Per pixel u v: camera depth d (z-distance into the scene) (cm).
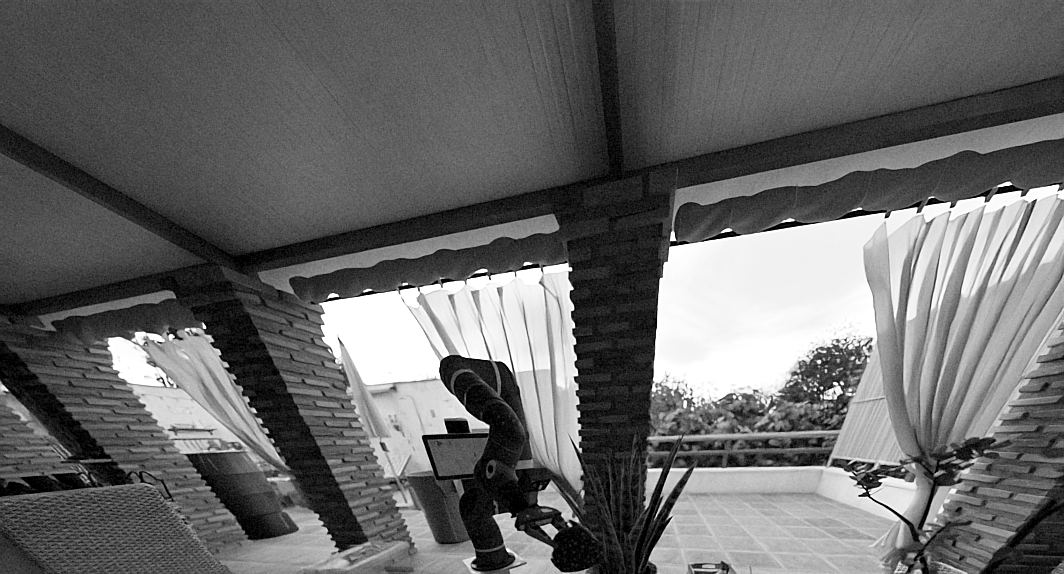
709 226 122.7
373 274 153.0
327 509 218.6
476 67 87.0
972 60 85.5
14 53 84.2
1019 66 86.7
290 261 155.2
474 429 628.7
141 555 122.7
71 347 212.5
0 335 189.2
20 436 283.0
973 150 108.2
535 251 136.4
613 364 133.6
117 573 117.2
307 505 476.6
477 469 63.9
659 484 132.1
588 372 138.2
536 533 57.6
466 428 93.7
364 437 219.9
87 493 108.5
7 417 277.3
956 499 165.8
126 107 96.1
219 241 147.8
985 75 88.6
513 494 61.1
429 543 299.6
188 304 153.7
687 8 76.3
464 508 98.1
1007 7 76.1
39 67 87.0
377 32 80.3
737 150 107.4
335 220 136.3
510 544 287.6
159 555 127.4
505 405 62.0
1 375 203.5
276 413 180.9
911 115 97.0
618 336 128.5
